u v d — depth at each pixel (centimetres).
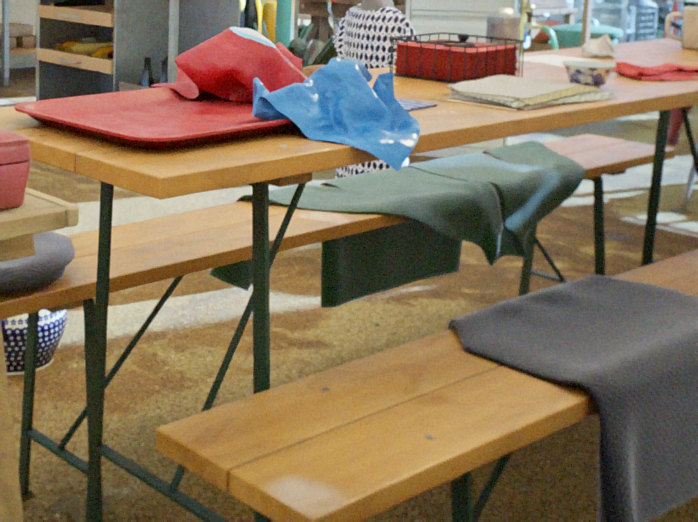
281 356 278.2
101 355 178.6
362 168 350.1
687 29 271.7
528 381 148.4
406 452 127.7
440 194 242.7
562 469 225.4
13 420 240.5
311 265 351.7
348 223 223.7
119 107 169.8
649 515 152.1
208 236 211.6
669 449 153.3
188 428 132.2
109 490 212.3
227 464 123.8
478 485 217.9
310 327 298.3
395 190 249.0
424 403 140.7
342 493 118.3
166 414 244.6
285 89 154.4
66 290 180.7
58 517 202.7
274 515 117.5
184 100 178.2
